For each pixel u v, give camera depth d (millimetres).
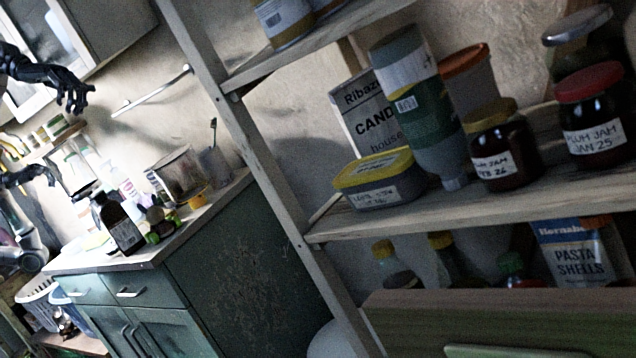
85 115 2193
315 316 1797
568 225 1074
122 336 1939
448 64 997
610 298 297
